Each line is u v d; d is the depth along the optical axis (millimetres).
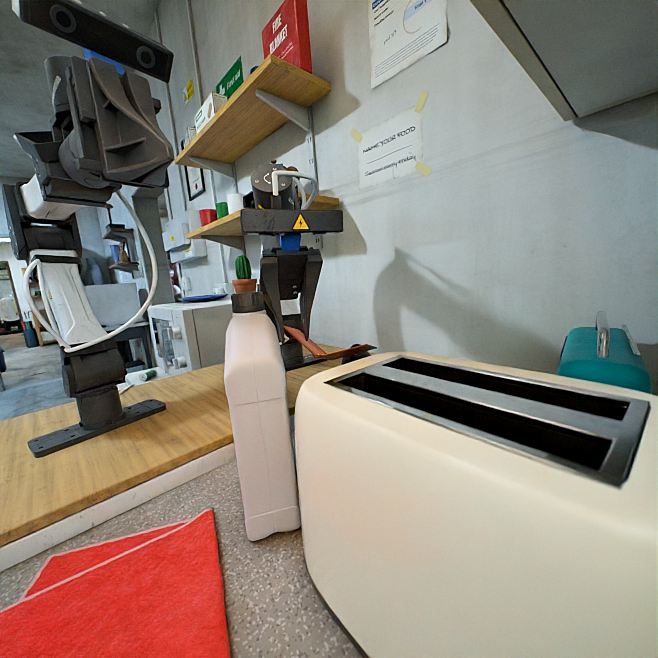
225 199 1508
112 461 440
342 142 909
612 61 368
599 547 103
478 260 685
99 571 301
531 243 605
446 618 149
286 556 308
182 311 910
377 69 780
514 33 312
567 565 108
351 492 194
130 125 280
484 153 638
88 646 236
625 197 498
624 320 525
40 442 492
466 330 734
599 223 527
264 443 310
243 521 357
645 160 474
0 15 1656
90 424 525
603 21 303
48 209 468
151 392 721
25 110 2527
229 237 1399
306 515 254
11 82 2183
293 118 938
